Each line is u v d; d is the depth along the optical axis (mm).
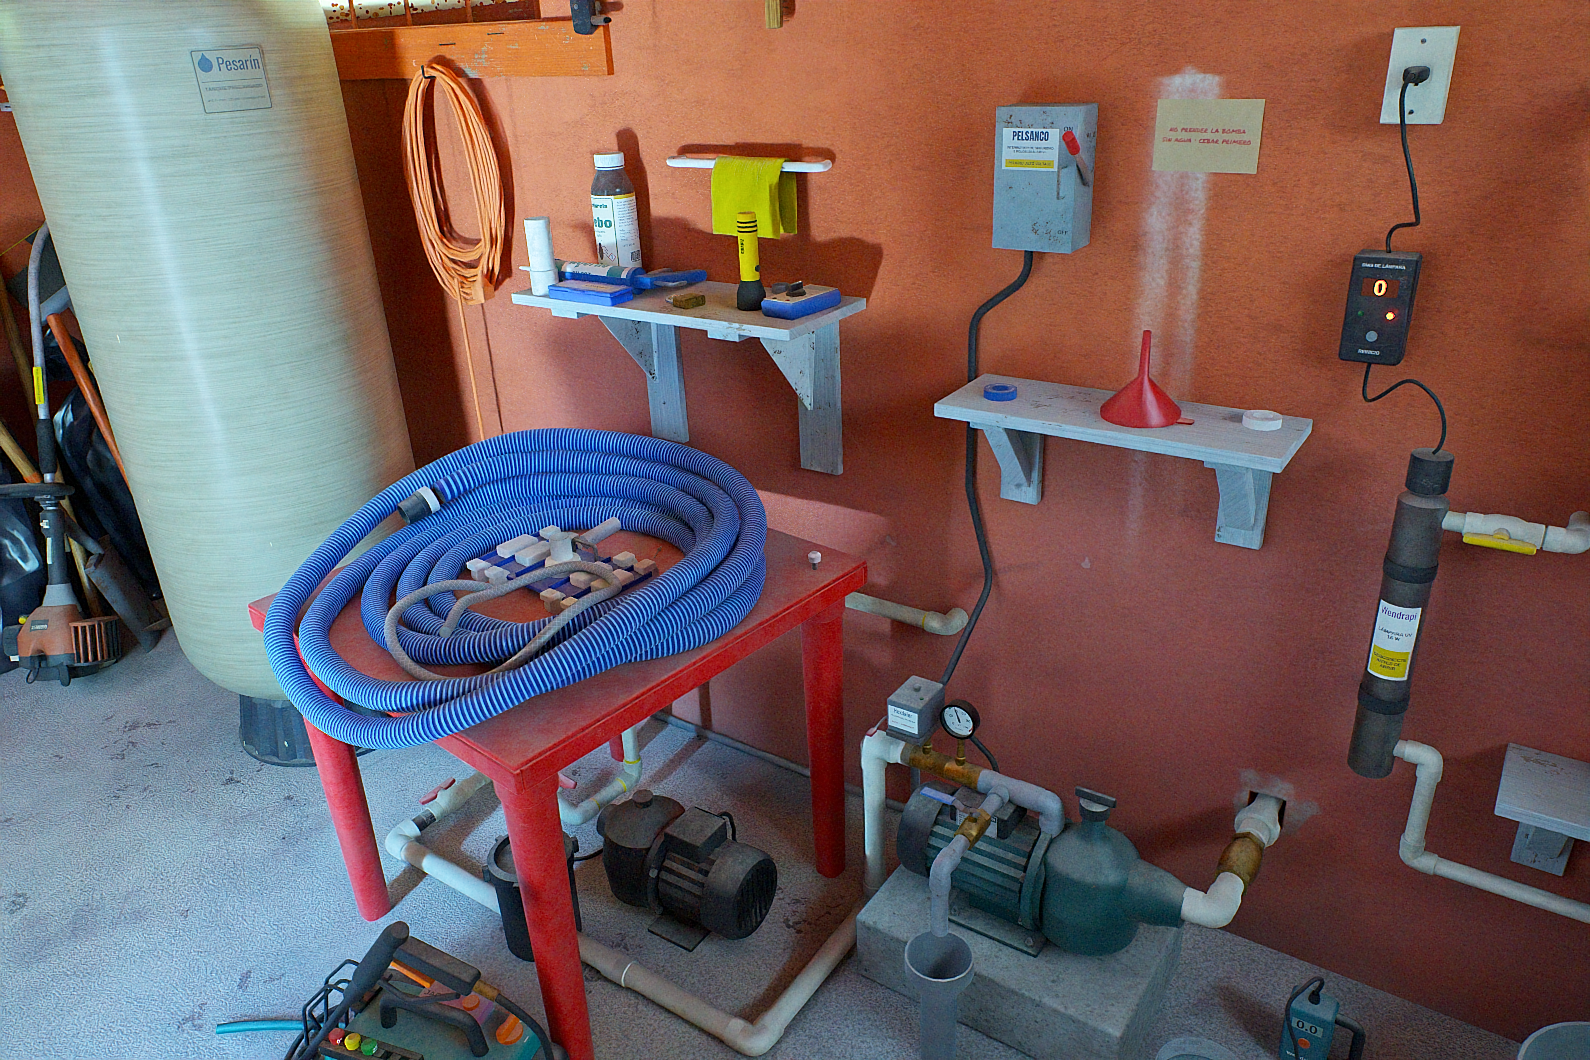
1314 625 1815
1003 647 2182
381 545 2079
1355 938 1980
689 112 2139
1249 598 1860
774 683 2588
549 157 2385
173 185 2124
